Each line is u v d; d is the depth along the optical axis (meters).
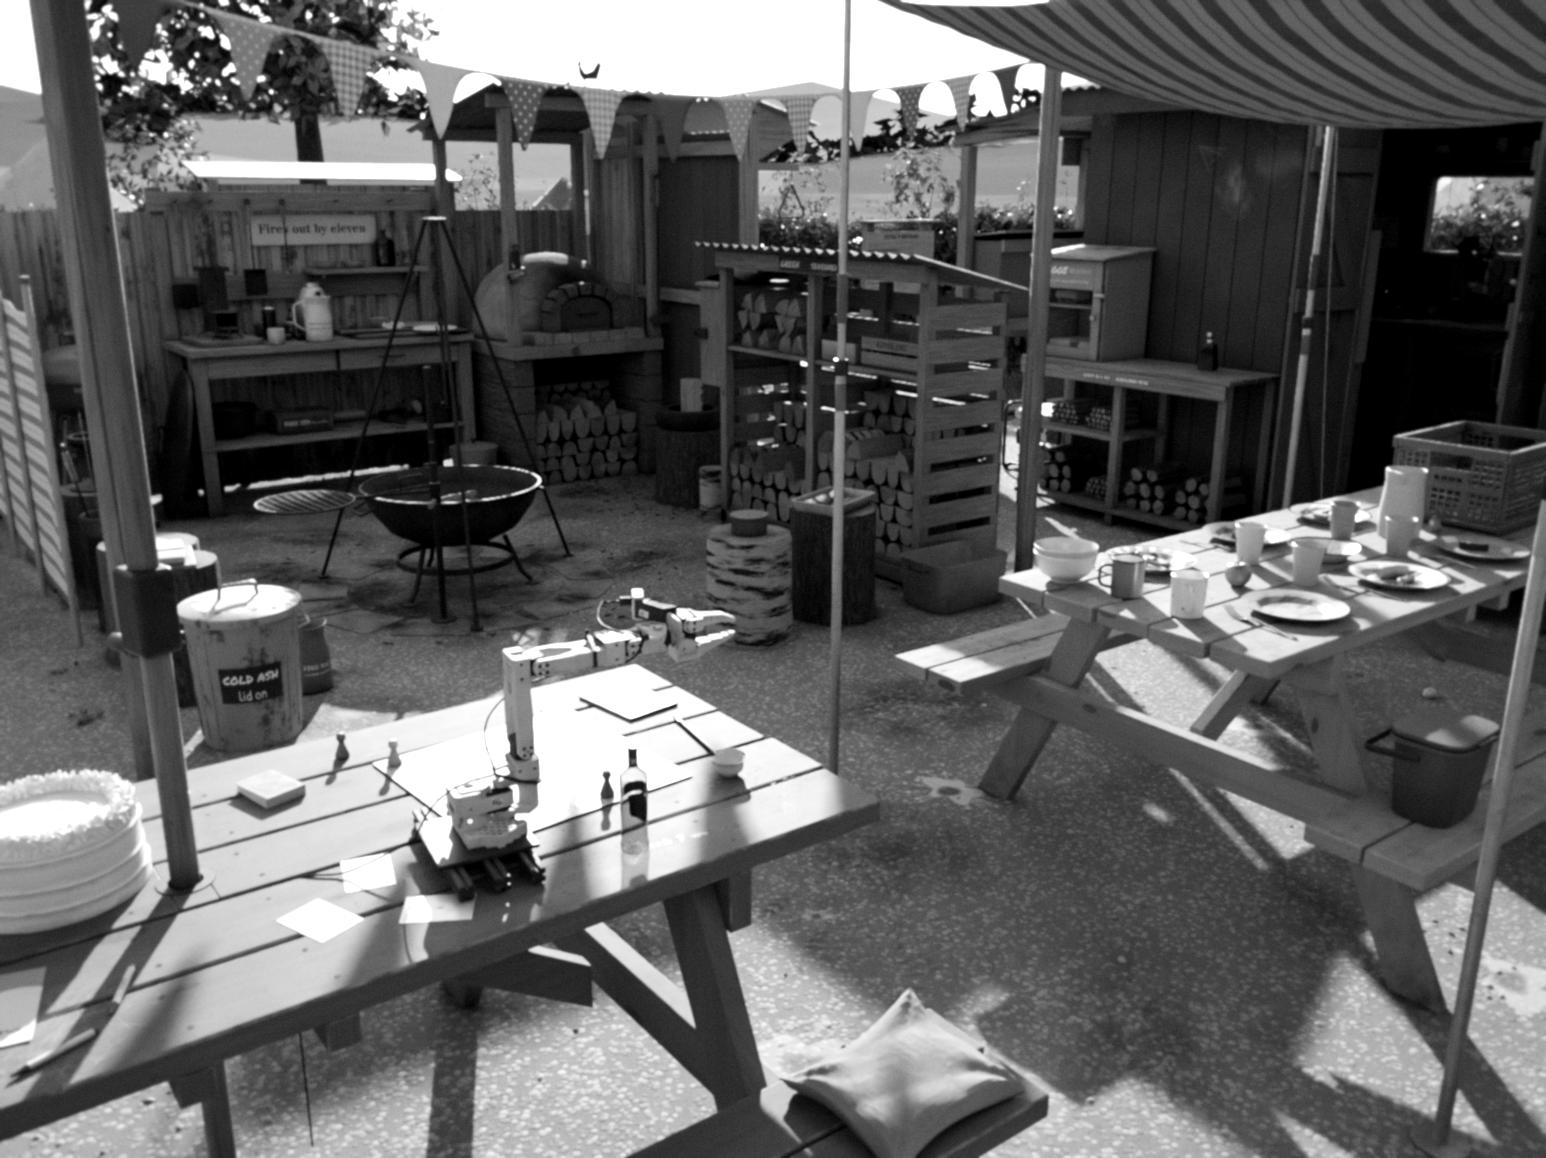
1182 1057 2.537
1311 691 2.787
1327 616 2.764
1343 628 2.737
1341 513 3.405
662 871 1.745
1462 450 3.502
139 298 6.746
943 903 3.081
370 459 7.676
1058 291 6.754
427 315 7.587
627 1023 2.631
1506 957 2.876
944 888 3.148
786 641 4.848
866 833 3.415
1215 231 6.302
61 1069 1.346
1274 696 4.362
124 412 1.526
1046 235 5.050
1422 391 8.175
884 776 3.749
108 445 3.148
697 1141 1.678
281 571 5.701
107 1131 2.322
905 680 4.486
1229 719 3.136
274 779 1.973
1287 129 5.922
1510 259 7.624
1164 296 6.593
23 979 1.496
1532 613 2.027
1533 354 5.053
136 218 6.651
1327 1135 2.329
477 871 1.742
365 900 1.669
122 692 4.341
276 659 3.863
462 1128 2.334
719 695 4.344
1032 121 7.229
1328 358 5.748
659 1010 2.048
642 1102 2.403
